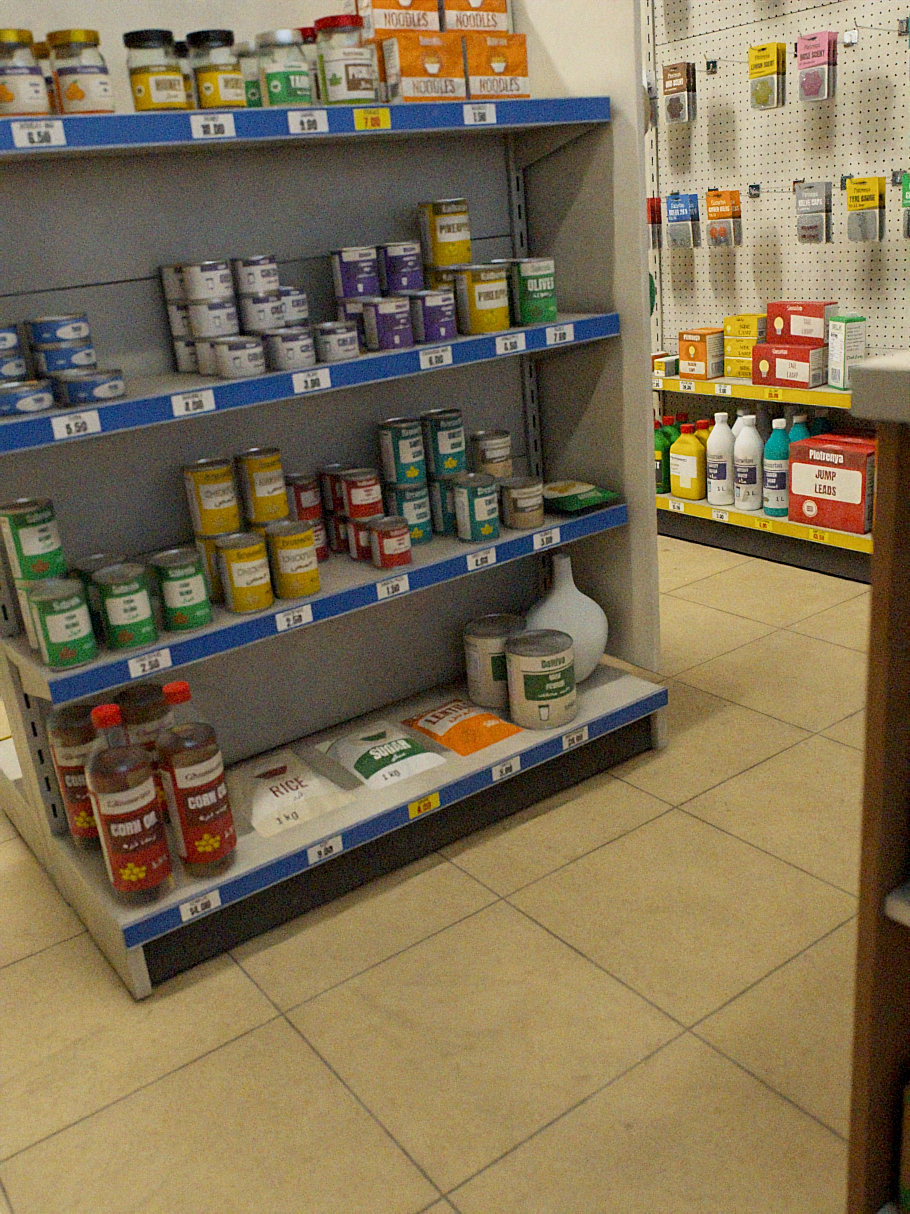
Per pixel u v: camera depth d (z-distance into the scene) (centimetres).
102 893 163.3
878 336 300.3
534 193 205.0
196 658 161.8
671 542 344.2
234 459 174.6
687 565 321.9
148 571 181.1
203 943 166.1
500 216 205.9
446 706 203.3
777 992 150.0
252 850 170.7
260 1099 140.5
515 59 173.5
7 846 206.4
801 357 299.9
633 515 207.1
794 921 163.9
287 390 160.6
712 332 326.3
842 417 316.7
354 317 177.6
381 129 159.9
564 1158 127.4
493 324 182.6
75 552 173.3
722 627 274.6
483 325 182.4
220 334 163.2
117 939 158.5
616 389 201.5
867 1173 102.9
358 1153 130.9
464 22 172.2
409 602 213.9
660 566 323.4
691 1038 143.4
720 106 321.6
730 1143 127.2
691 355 331.8
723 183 328.2
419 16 167.3
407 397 202.9
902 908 91.4
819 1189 120.3
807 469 296.9
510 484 199.1
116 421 146.9
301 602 170.3
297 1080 143.0
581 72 187.3
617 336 197.6
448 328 177.7
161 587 161.4
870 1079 98.9
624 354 197.4
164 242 170.4
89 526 173.7
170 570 159.8
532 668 196.2
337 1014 154.1
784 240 316.3
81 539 173.4
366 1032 150.2
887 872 92.1
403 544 182.0
